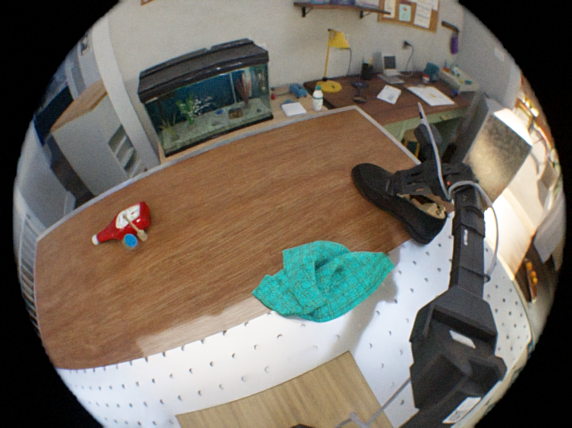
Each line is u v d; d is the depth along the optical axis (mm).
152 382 369
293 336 439
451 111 1265
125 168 1821
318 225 577
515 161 1138
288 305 434
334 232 566
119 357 389
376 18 1040
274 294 461
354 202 614
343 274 491
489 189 1478
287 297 453
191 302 476
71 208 1723
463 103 1270
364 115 849
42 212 1186
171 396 357
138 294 480
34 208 1053
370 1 918
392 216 587
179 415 323
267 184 653
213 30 819
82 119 1122
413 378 134
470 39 1202
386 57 1244
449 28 1169
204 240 560
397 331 432
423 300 464
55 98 2738
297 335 440
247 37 923
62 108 3149
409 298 469
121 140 1574
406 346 412
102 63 628
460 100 1292
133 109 912
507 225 1557
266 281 484
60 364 316
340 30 1063
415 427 111
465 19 1029
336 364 392
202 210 610
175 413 335
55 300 440
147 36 678
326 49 1148
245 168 690
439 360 124
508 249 1427
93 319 432
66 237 567
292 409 345
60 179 2065
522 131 1005
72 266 510
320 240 555
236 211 605
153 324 443
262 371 400
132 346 409
